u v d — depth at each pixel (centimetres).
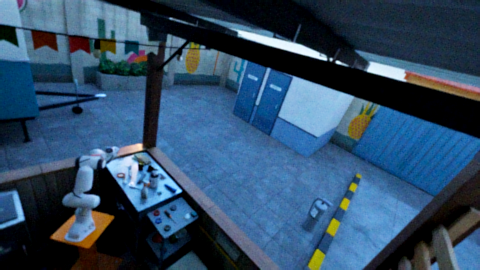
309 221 350.2
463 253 440.0
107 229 262.4
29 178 189.5
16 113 314.5
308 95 578.7
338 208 426.3
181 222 202.4
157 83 239.6
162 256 197.3
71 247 233.5
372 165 717.8
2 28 134.3
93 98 464.3
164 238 183.3
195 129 576.7
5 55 277.3
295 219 375.3
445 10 29.7
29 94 315.5
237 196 385.0
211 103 813.0
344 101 620.0
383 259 110.9
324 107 556.5
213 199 361.0
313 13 44.4
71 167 213.1
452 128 85.9
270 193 421.0
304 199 436.1
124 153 254.2
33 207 206.6
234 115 767.0
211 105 792.6
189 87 920.5
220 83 1095.9
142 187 217.5
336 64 109.8
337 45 64.8
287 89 613.5
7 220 157.4
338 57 71.7
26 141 353.9
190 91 872.6
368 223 456.5
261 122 696.9
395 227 463.4
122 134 455.4
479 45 39.1
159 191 219.3
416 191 633.3
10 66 285.8
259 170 485.3
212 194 371.1
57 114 452.0
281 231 341.1
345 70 107.6
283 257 299.3
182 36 188.5
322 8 41.7
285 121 640.3
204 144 518.5
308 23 44.1
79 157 164.3
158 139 478.7
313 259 299.3
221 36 158.1
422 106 90.7
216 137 570.5
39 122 410.4
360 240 412.6
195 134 551.3
